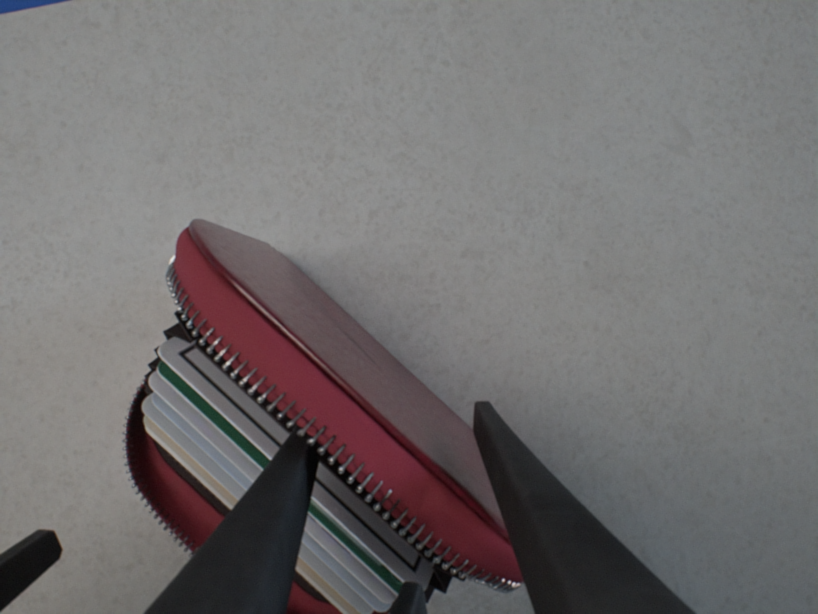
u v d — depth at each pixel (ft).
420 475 0.314
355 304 0.609
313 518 0.411
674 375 0.634
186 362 0.401
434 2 0.651
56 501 0.563
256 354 0.311
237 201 0.608
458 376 0.612
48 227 0.588
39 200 0.590
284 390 0.306
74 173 0.596
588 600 0.189
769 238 0.661
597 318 0.632
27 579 0.387
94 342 0.581
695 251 0.651
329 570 0.461
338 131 0.626
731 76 0.677
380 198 0.623
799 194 0.670
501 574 0.337
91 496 0.566
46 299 0.581
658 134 0.661
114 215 0.595
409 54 0.642
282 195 0.613
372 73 0.636
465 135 0.639
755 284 0.653
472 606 0.589
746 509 0.626
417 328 0.613
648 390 0.629
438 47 0.646
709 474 0.626
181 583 0.194
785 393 0.644
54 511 0.562
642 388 0.629
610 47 0.666
